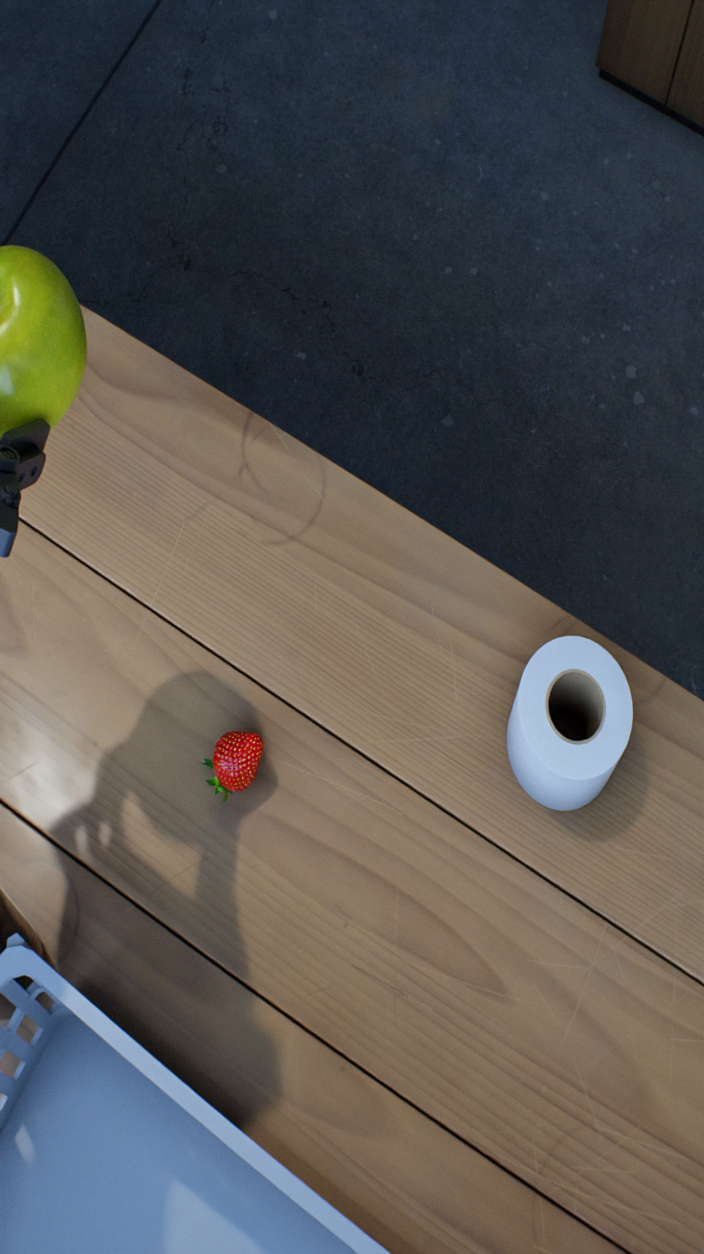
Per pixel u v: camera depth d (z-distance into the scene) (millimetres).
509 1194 816
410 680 930
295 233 2029
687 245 2035
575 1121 831
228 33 2167
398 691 927
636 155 2093
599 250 2028
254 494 977
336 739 916
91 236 2024
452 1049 846
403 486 1885
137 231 2028
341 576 956
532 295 1997
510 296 1995
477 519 1869
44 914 872
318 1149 824
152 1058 677
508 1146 826
